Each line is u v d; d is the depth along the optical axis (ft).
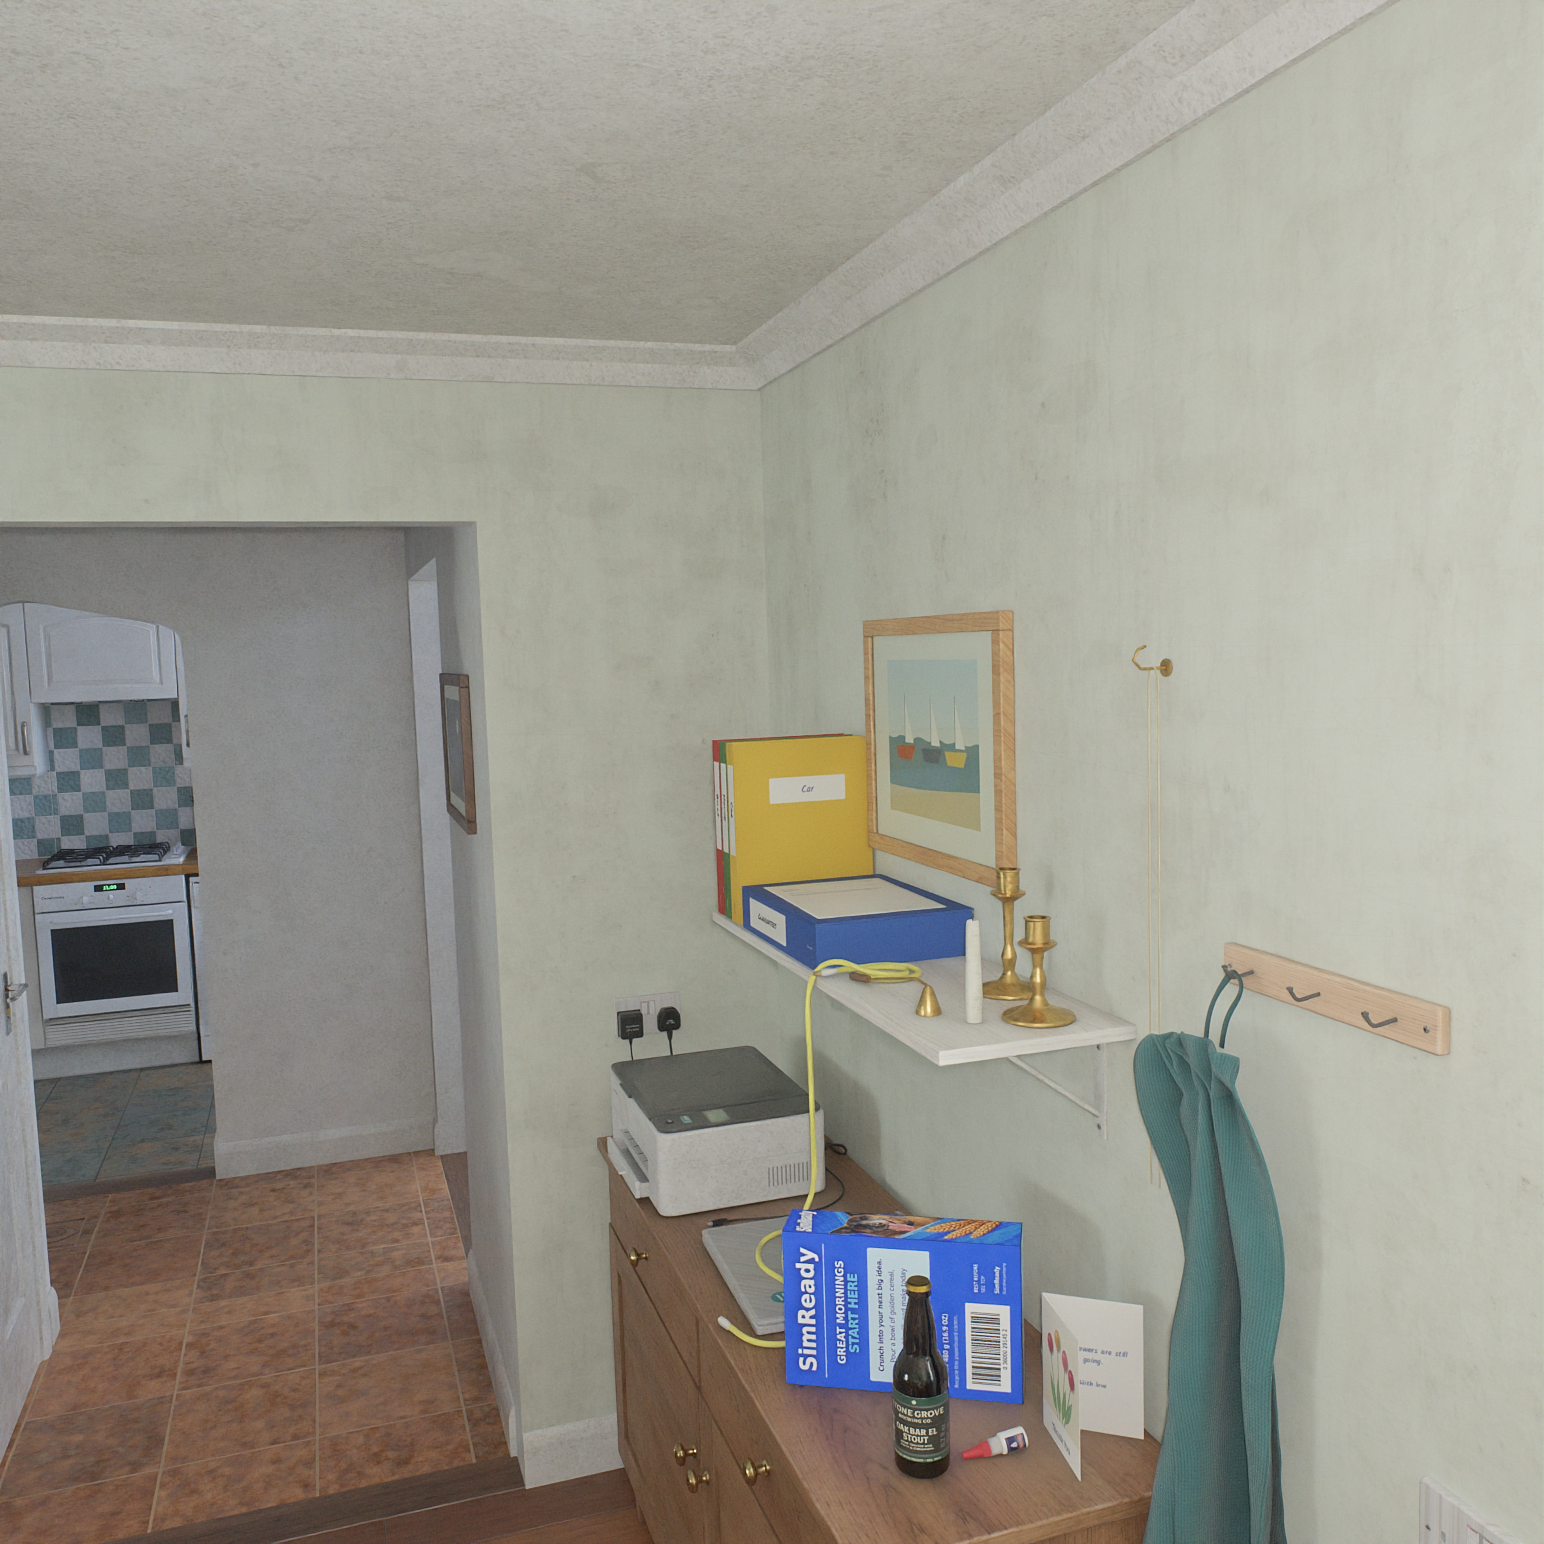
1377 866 4.166
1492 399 3.665
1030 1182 6.393
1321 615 4.333
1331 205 4.187
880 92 5.017
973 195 5.978
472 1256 12.305
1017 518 6.143
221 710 15.056
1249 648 4.675
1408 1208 4.127
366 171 5.661
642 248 6.861
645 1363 8.258
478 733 9.522
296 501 8.547
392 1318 11.995
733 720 9.576
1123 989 5.545
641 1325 8.305
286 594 15.177
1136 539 5.273
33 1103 11.740
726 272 7.345
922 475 7.056
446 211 6.199
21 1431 10.399
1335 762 4.312
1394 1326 4.212
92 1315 12.226
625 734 9.336
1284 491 4.462
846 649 8.201
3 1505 9.478
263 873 15.328
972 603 6.608
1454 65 3.719
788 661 9.213
